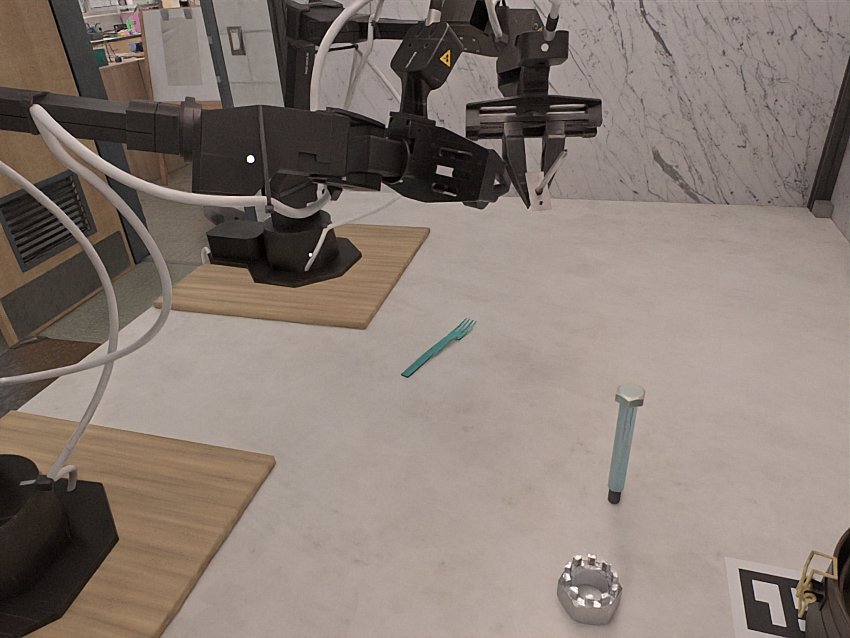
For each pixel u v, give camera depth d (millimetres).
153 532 595
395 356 859
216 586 552
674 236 1150
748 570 530
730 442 668
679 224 1198
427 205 1387
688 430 689
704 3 1104
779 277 985
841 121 1112
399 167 504
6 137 2578
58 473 572
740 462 641
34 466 568
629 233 1176
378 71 913
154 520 608
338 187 501
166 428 754
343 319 934
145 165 4798
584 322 905
